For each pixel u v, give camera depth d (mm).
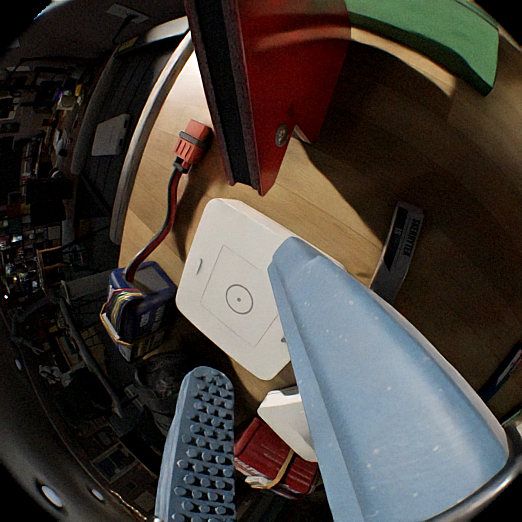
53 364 3448
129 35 253
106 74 225
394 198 65
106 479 1809
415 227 58
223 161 51
